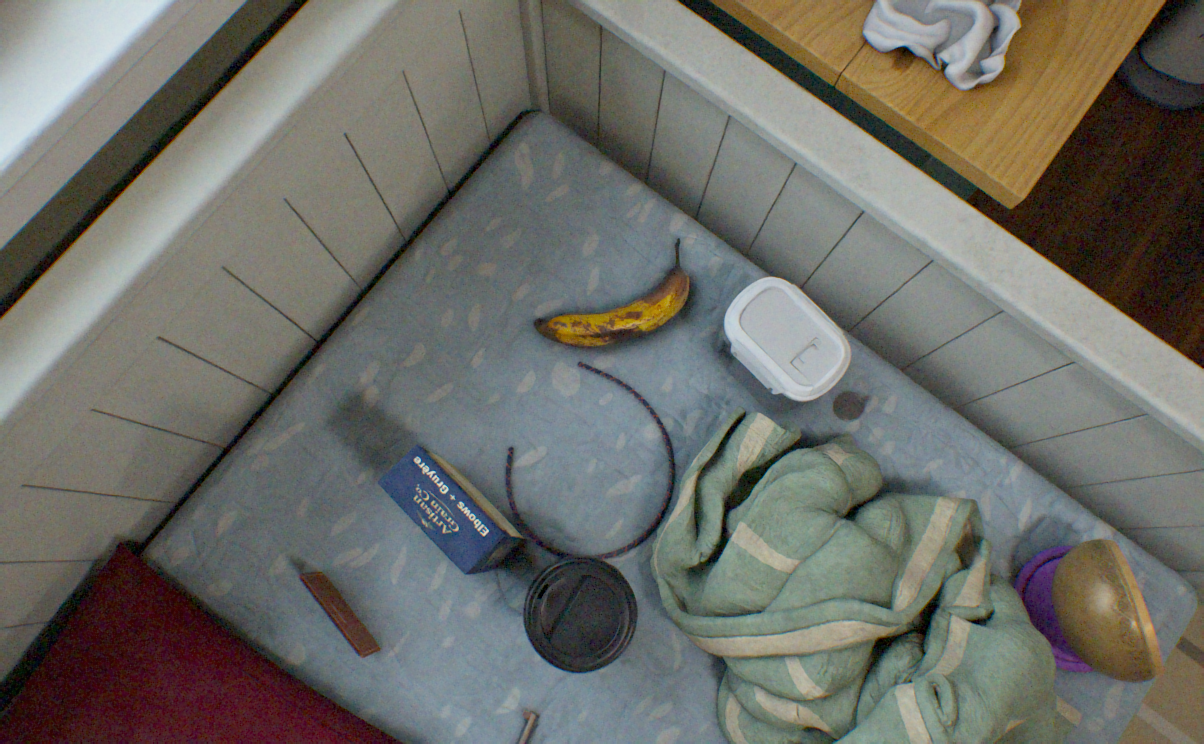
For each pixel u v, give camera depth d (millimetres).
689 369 923
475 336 925
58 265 588
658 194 975
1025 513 897
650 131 926
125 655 757
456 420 906
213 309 736
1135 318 1500
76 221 643
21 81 532
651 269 945
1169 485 816
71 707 737
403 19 685
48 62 535
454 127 904
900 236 735
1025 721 760
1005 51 728
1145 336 700
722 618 770
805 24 754
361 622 861
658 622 867
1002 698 698
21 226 586
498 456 899
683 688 854
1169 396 689
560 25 862
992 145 733
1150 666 752
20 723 743
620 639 714
